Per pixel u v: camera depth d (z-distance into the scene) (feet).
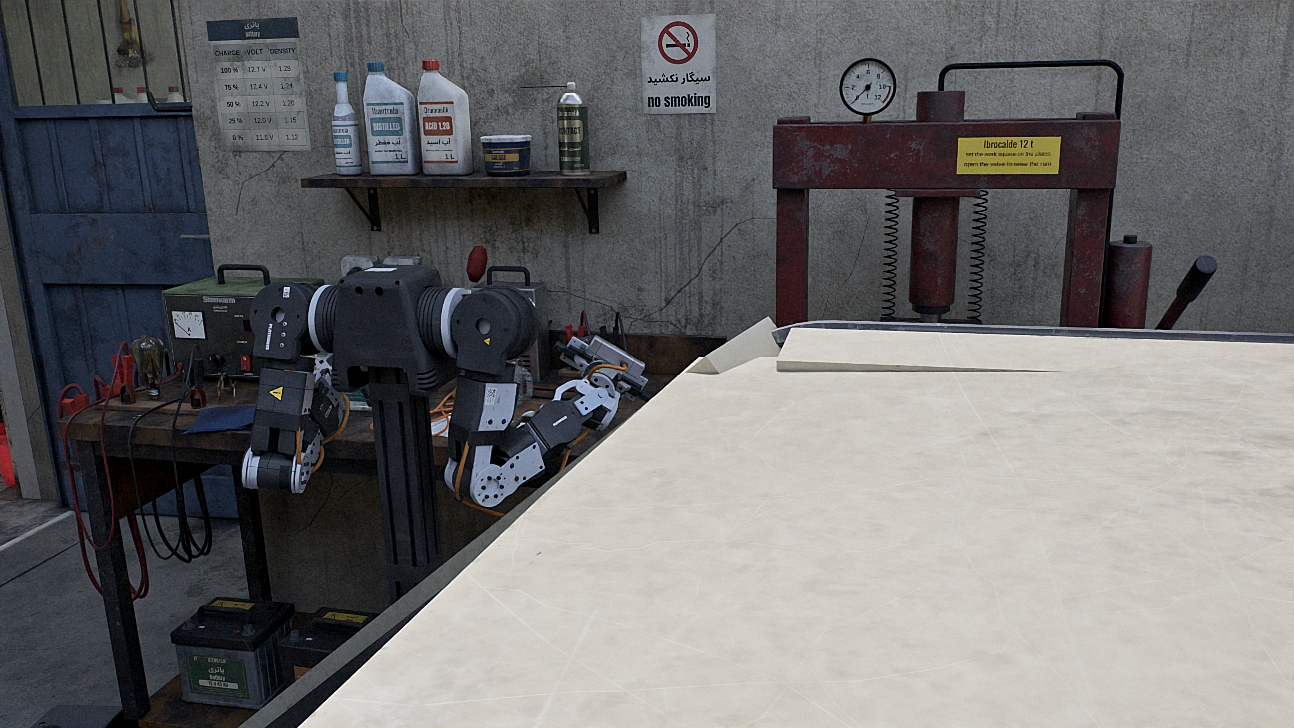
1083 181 5.546
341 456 6.430
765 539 0.586
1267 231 6.530
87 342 11.956
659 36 7.138
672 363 7.595
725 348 1.118
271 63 7.899
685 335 7.544
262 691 7.596
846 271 7.239
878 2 6.746
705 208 7.369
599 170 7.488
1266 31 6.256
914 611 0.486
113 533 7.193
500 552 0.587
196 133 8.216
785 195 6.019
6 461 13.299
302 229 8.202
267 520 9.010
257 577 8.864
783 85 7.024
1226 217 6.567
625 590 0.527
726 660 0.449
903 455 0.739
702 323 7.592
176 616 9.983
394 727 0.409
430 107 7.247
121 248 11.513
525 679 0.441
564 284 7.778
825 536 0.586
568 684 0.435
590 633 0.481
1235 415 0.808
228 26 7.908
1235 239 6.586
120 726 7.669
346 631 7.523
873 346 1.118
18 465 12.910
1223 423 0.786
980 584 0.512
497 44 7.436
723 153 7.239
